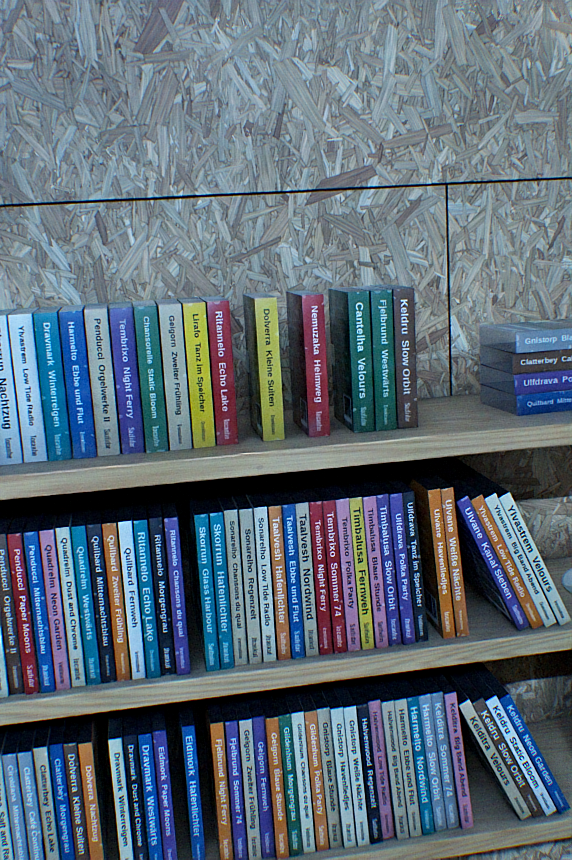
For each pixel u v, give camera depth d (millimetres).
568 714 971
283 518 720
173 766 906
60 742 727
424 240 854
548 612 771
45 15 766
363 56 815
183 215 813
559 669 960
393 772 775
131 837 747
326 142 823
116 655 718
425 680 794
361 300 723
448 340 875
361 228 842
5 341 684
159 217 810
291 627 738
